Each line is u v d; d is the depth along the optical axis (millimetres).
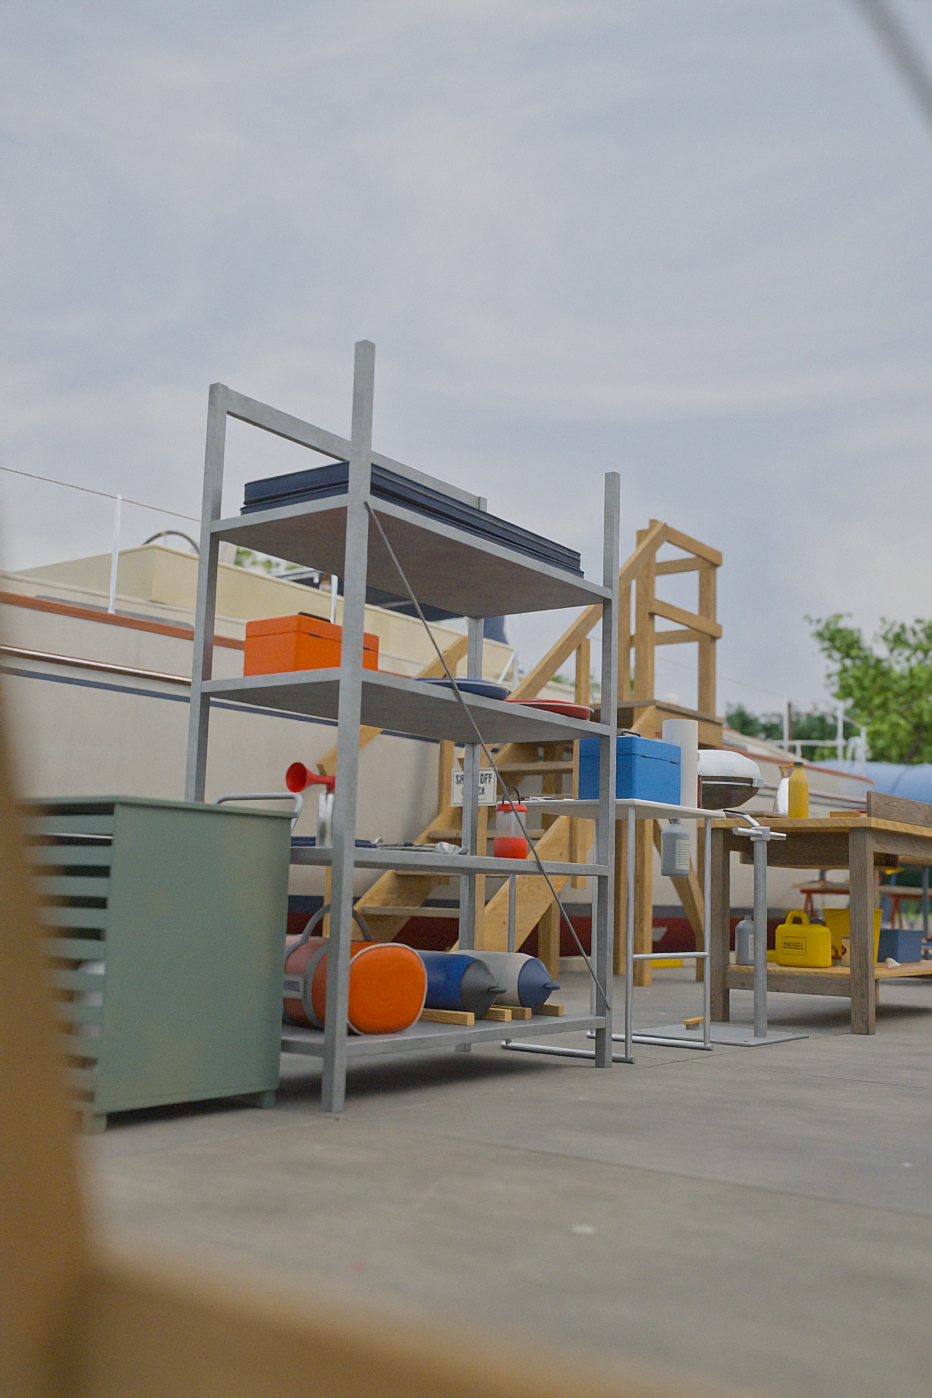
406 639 8554
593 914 4565
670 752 4147
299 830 6678
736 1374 1338
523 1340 1420
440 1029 3253
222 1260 1689
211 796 6282
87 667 5832
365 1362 413
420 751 7325
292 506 3151
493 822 7820
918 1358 1403
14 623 5632
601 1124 2797
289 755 6617
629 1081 3475
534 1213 1991
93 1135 2500
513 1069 3643
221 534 3323
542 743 7810
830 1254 1811
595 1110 2980
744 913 10830
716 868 5393
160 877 2654
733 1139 2669
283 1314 435
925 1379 1342
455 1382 393
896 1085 3565
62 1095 491
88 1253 494
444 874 6640
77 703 5806
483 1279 1640
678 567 8571
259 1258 1703
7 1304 480
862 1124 2905
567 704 3657
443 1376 395
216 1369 449
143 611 6866
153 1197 2018
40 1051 484
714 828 5422
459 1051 4023
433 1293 1577
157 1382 464
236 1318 447
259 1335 440
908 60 634
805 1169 2389
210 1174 2192
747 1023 5274
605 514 3966
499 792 7608
